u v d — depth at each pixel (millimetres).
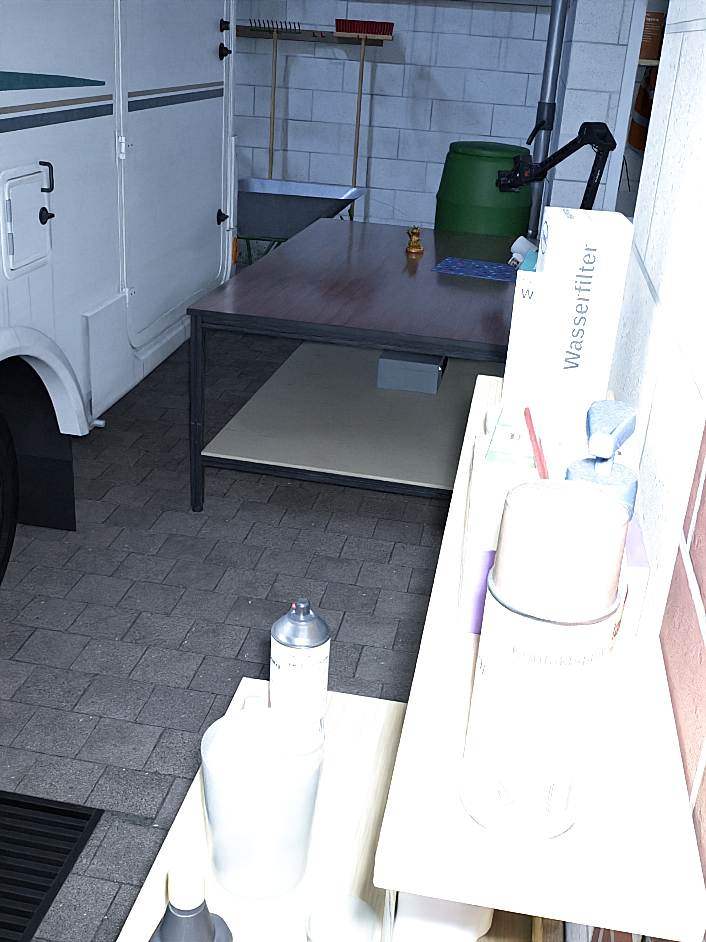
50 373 2729
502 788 419
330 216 6369
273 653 1091
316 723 1118
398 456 3537
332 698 1228
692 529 544
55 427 2938
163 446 4086
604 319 789
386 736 1168
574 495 395
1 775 2278
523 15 6343
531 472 636
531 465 639
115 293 3081
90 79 2715
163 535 3385
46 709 2504
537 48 6402
